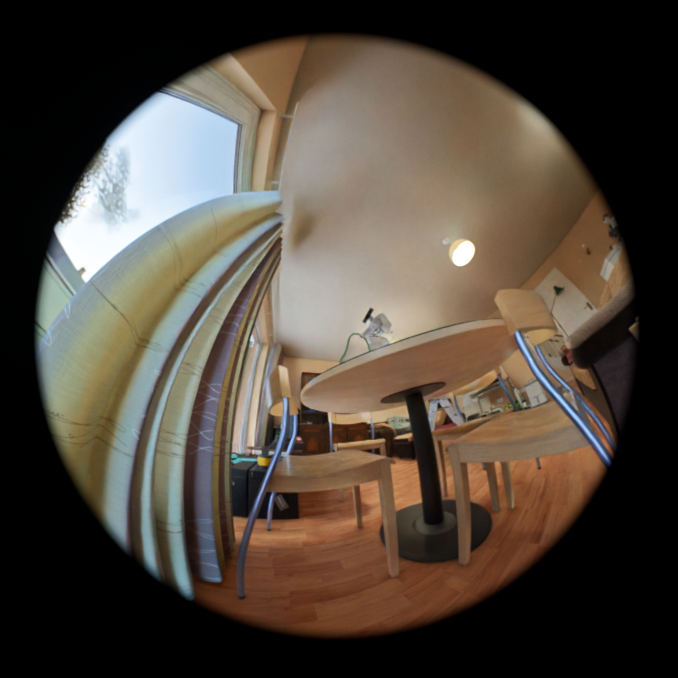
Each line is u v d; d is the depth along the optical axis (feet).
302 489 0.989
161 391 0.702
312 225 4.300
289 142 2.094
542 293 4.394
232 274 1.800
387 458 1.273
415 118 1.397
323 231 4.509
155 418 0.575
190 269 1.181
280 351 8.911
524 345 0.625
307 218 4.085
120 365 0.453
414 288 6.729
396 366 1.219
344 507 2.169
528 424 0.640
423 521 1.136
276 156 2.365
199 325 1.174
